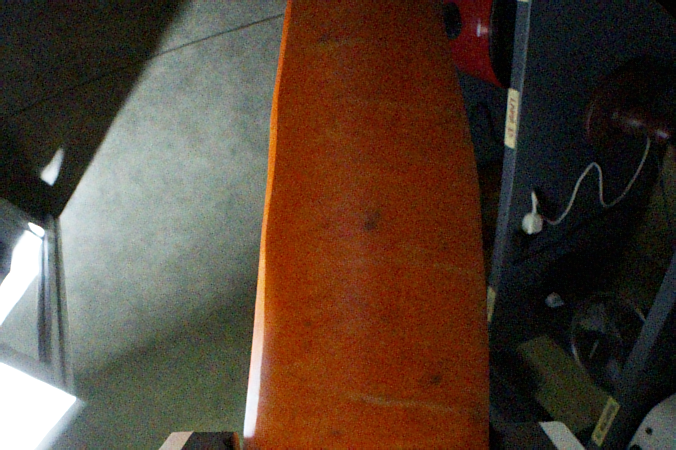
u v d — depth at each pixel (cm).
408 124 8.2
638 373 70.8
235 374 172.6
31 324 137.9
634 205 92.1
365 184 8.2
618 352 88.9
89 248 126.1
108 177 113.7
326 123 8.4
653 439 78.7
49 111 98.9
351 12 8.1
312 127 8.5
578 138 77.6
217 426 189.7
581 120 75.0
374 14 8.0
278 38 98.4
